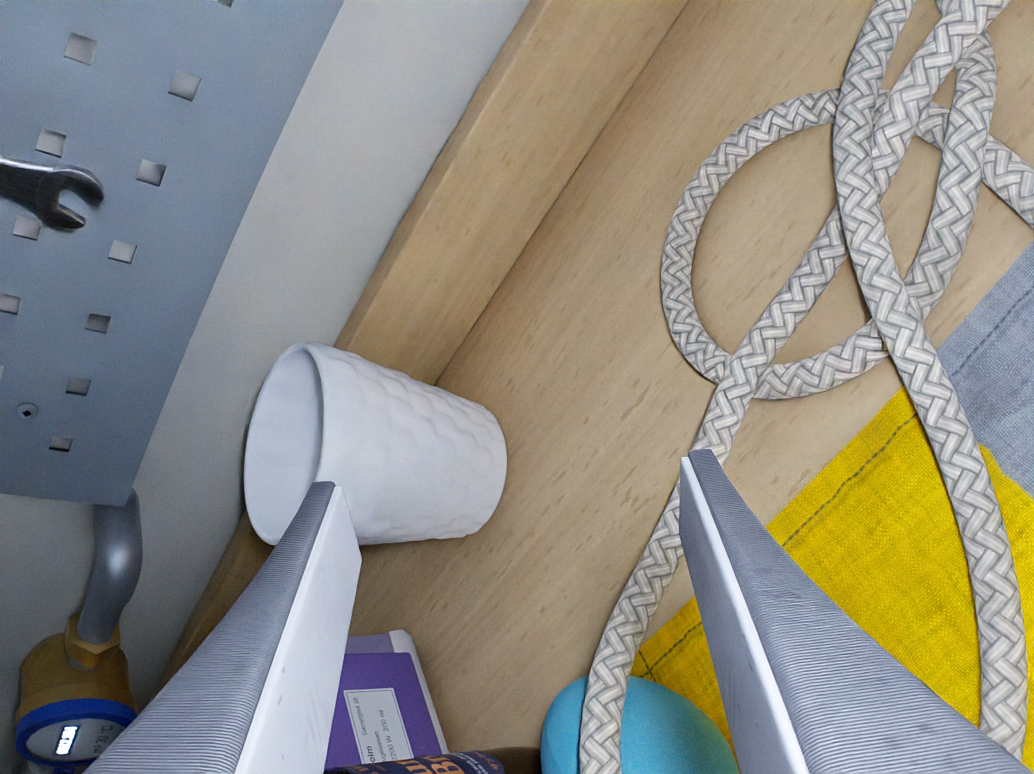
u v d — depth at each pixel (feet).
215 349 1.240
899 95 0.708
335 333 1.313
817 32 0.887
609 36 1.060
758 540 0.296
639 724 0.728
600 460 1.052
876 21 0.734
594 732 0.691
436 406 1.132
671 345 0.989
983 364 0.679
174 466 1.374
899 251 0.767
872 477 0.747
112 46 0.823
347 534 0.369
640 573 0.788
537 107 1.097
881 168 0.741
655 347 1.010
